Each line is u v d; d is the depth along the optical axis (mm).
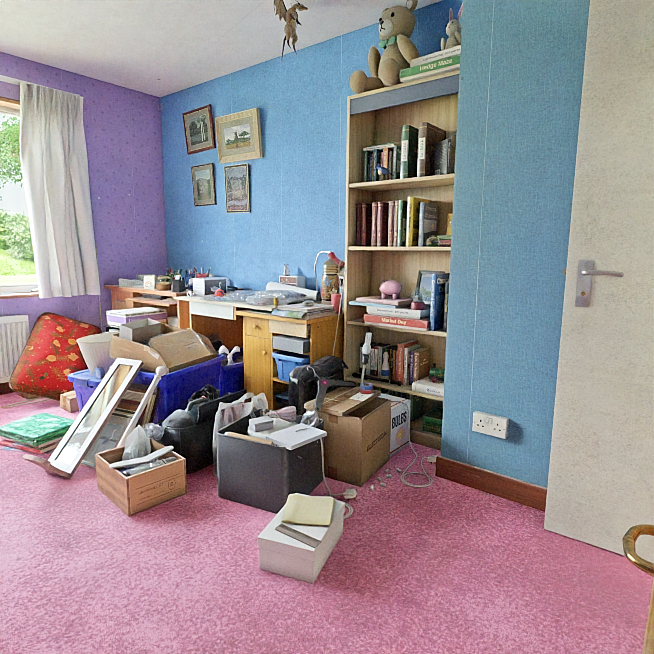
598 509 1689
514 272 1926
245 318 2971
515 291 1933
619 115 1514
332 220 3137
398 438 2496
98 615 1376
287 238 3409
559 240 1808
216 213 3870
